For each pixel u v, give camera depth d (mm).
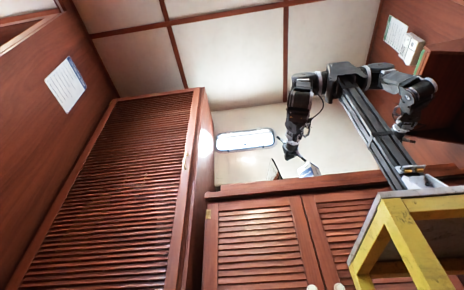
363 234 586
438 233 579
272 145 1870
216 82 1979
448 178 1072
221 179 1777
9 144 1081
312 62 1869
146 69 1906
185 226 1042
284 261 921
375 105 1826
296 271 889
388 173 744
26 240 1109
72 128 1481
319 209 1048
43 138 1264
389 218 467
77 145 1507
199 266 1092
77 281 934
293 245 958
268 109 2082
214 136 2004
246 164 1820
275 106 2089
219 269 933
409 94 891
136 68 1900
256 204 1102
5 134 1068
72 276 949
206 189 1448
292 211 1052
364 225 575
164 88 2014
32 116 1214
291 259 924
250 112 2093
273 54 1828
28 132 1181
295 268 898
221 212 1109
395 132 1117
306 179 1136
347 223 988
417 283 403
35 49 1277
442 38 1161
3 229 1015
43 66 1316
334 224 993
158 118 1615
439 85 1030
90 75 1716
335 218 1010
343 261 888
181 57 1843
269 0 1595
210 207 1127
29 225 1132
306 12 1642
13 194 1074
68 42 1531
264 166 1789
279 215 1052
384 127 837
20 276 976
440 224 553
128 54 1828
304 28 1708
